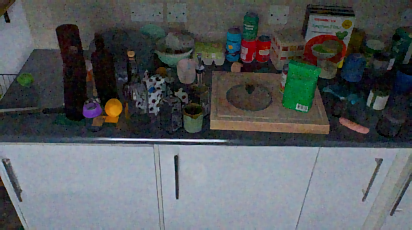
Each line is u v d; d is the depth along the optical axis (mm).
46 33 1843
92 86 1662
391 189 1629
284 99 1504
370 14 1784
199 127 1429
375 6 1760
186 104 1580
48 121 1482
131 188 1624
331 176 1578
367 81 1734
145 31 1827
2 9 1618
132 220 1762
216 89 1607
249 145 1444
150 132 1447
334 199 1670
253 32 1727
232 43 1762
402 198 1554
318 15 1676
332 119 1526
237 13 1780
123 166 1540
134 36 1711
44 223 1776
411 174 1422
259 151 1489
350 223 1778
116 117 1508
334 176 1578
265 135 1447
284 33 1763
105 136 1426
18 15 1794
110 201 1677
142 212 1726
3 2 1670
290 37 1736
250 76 1685
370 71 1601
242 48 1792
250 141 1431
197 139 1429
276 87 1626
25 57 1934
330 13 1686
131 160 1519
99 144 1479
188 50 1823
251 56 1806
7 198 2134
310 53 1791
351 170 1556
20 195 1611
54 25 1817
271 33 1845
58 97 1598
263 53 1791
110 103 1471
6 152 1491
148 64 1695
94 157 1509
